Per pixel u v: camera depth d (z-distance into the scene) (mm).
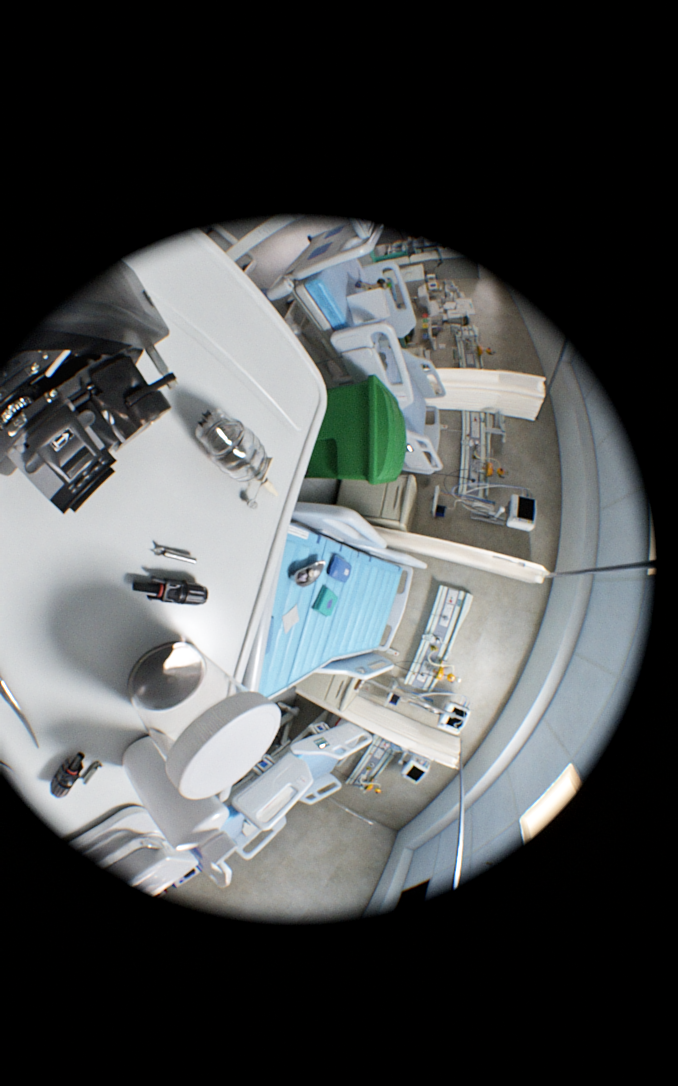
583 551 822
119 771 123
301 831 1639
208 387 126
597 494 699
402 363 741
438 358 1794
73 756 87
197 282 71
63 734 84
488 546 1647
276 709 136
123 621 127
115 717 124
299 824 1748
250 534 209
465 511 1787
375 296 504
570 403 719
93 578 105
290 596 862
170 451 125
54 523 78
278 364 165
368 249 232
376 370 850
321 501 2004
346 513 647
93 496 94
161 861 88
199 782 86
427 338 1829
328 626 1280
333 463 1027
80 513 90
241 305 107
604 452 535
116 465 99
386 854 1238
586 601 787
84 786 88
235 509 186
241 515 193
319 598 1041
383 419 771
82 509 90
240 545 202
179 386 110
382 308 545
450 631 1767
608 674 404
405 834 1385
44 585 79
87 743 100
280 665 955
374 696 2188
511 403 1243
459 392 1491
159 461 121
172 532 145
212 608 193
